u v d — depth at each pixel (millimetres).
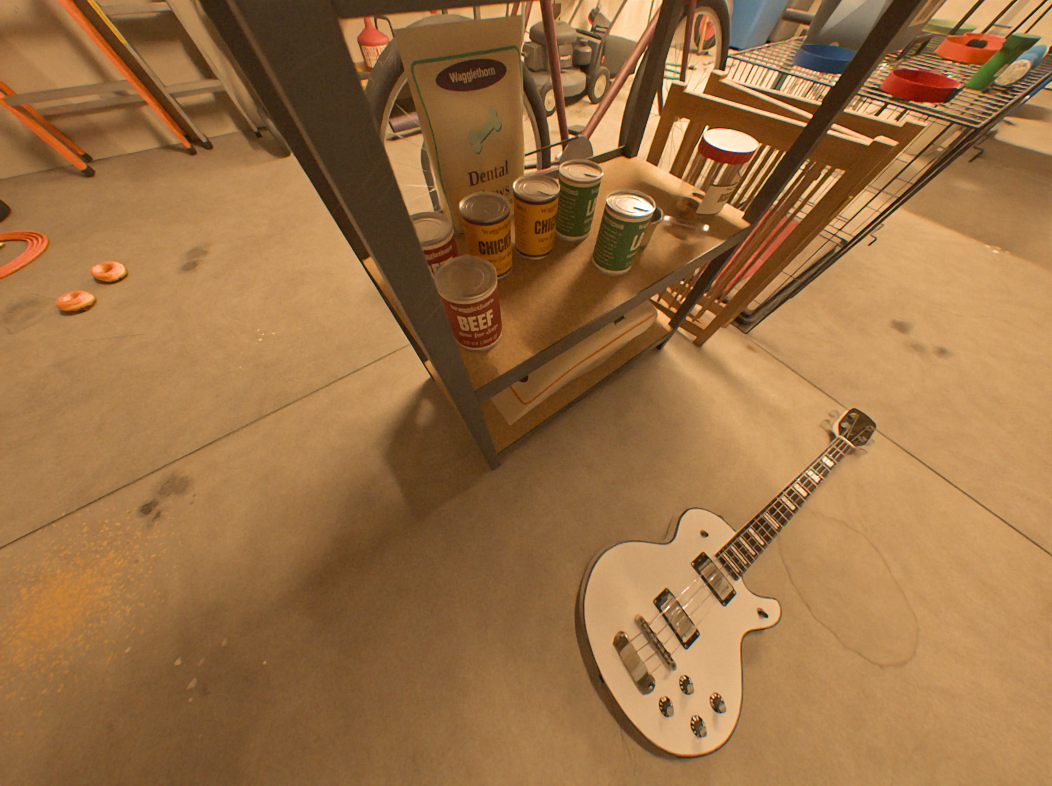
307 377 906
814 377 957
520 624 612
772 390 926
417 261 184
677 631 566
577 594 641
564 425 846
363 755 514
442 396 884
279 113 326
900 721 553
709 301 880
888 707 563
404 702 549
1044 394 946
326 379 904
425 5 108
